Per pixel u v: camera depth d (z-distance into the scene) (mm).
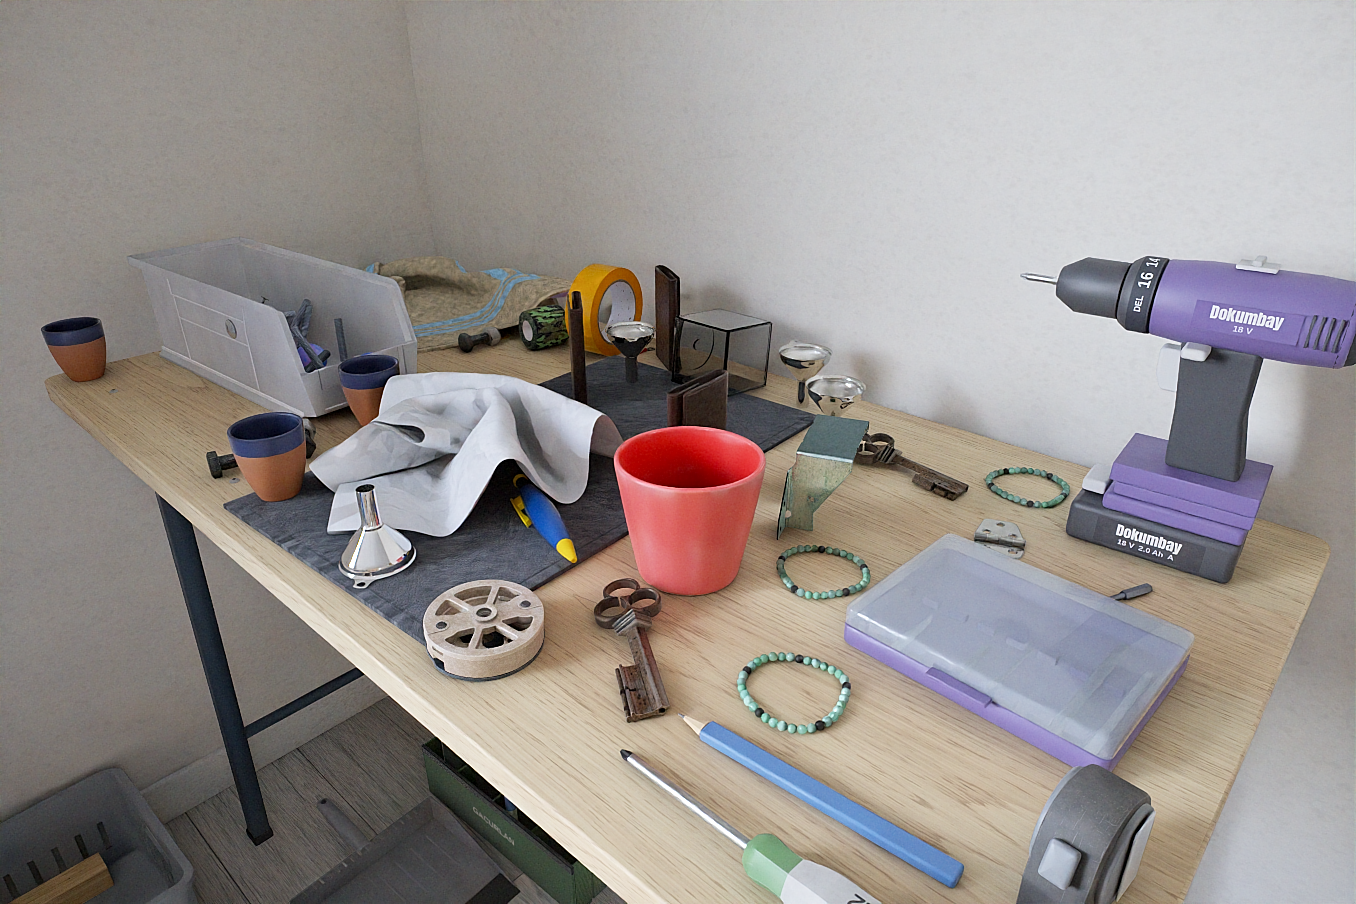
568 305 885
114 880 1321
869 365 966
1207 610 613
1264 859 842
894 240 896
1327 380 682
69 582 1215
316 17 1237
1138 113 711
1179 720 516
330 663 1581
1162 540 654
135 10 1077
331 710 1599
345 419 919
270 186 1258
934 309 891
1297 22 625
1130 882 398
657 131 1065
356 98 1313
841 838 442
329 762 1537
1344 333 548
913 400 943
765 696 536
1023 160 784
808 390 831
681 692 539
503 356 1094
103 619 1263
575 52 1116
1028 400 854
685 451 671
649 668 544
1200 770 481
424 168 1430
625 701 524
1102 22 707
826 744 500
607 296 1226
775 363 1057
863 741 502
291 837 1395
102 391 993
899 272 904
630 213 1142
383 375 865
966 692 510
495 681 549
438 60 1313
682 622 603
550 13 1123
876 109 863
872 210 902
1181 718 518
